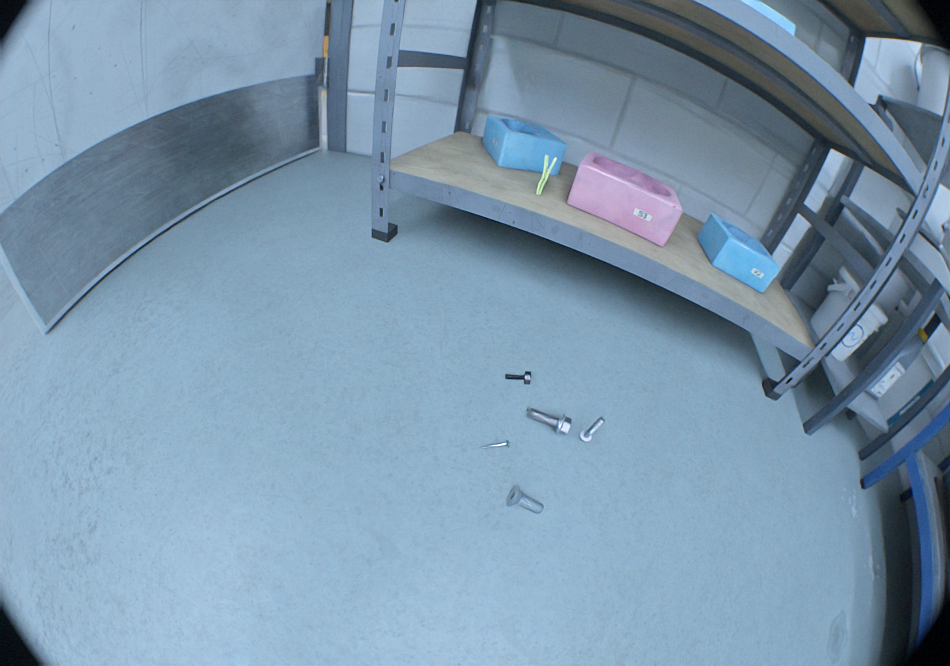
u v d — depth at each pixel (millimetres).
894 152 124
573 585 238
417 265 533
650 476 331
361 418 330
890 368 303
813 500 300
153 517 184
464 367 404
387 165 462
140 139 335
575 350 458
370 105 772
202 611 145
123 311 336
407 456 311
